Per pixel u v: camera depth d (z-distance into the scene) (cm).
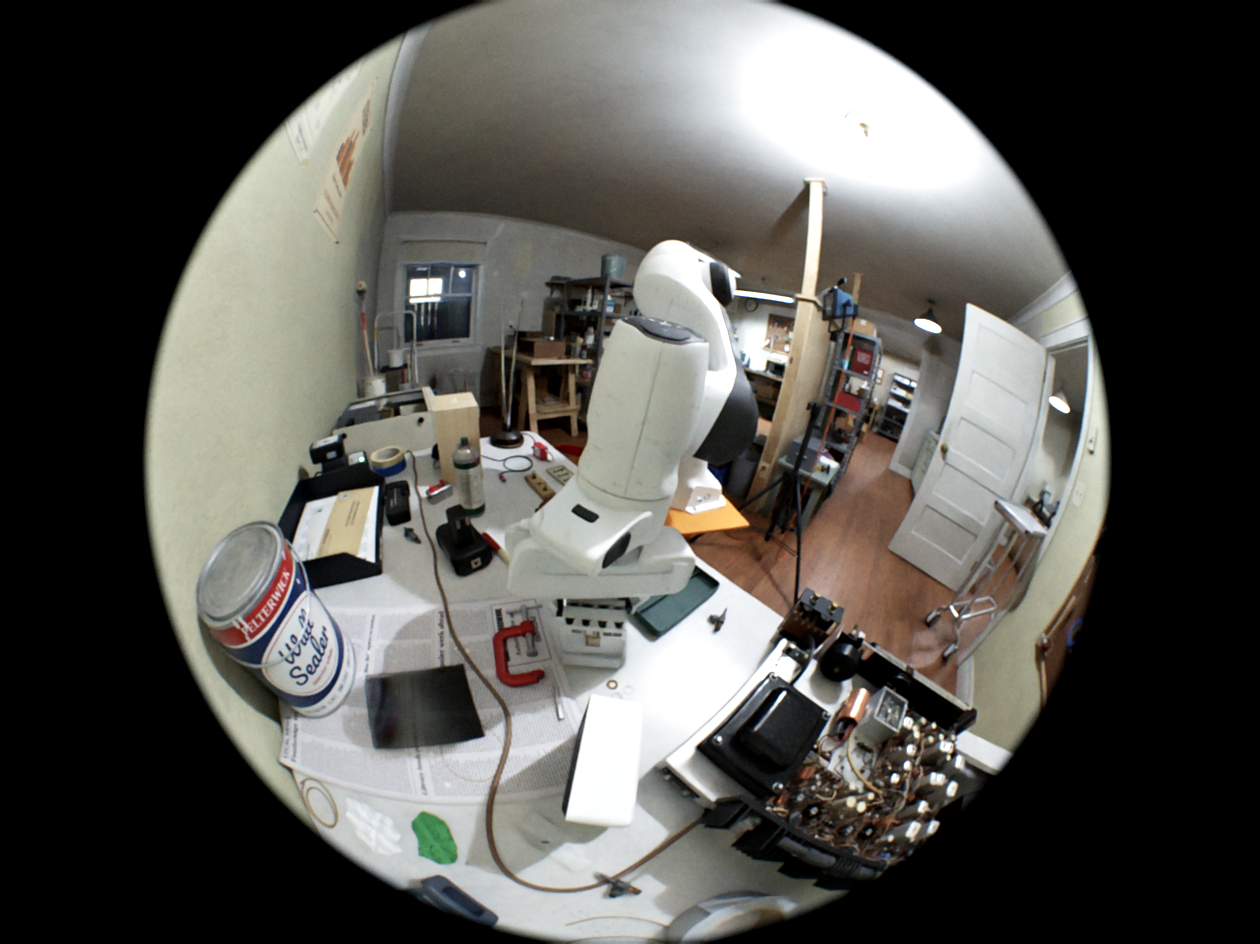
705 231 262.4
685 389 19.3
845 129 44.4
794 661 27.6
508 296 309.7
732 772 15.4
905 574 144.3
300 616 13.8
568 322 380.0
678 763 17.3
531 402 258.5
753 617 40.4
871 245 149.6
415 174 110.8
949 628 90.6
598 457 22.2
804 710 17.5
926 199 53.9
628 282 248.7
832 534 188.5
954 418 117.2
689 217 231.1
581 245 334.2
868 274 212.5
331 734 10.4
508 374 335.0
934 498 137.1
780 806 11.0
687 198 187.9
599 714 15.1
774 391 216.7
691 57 31.6
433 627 30.8
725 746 16.8
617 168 148.7
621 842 11.1
